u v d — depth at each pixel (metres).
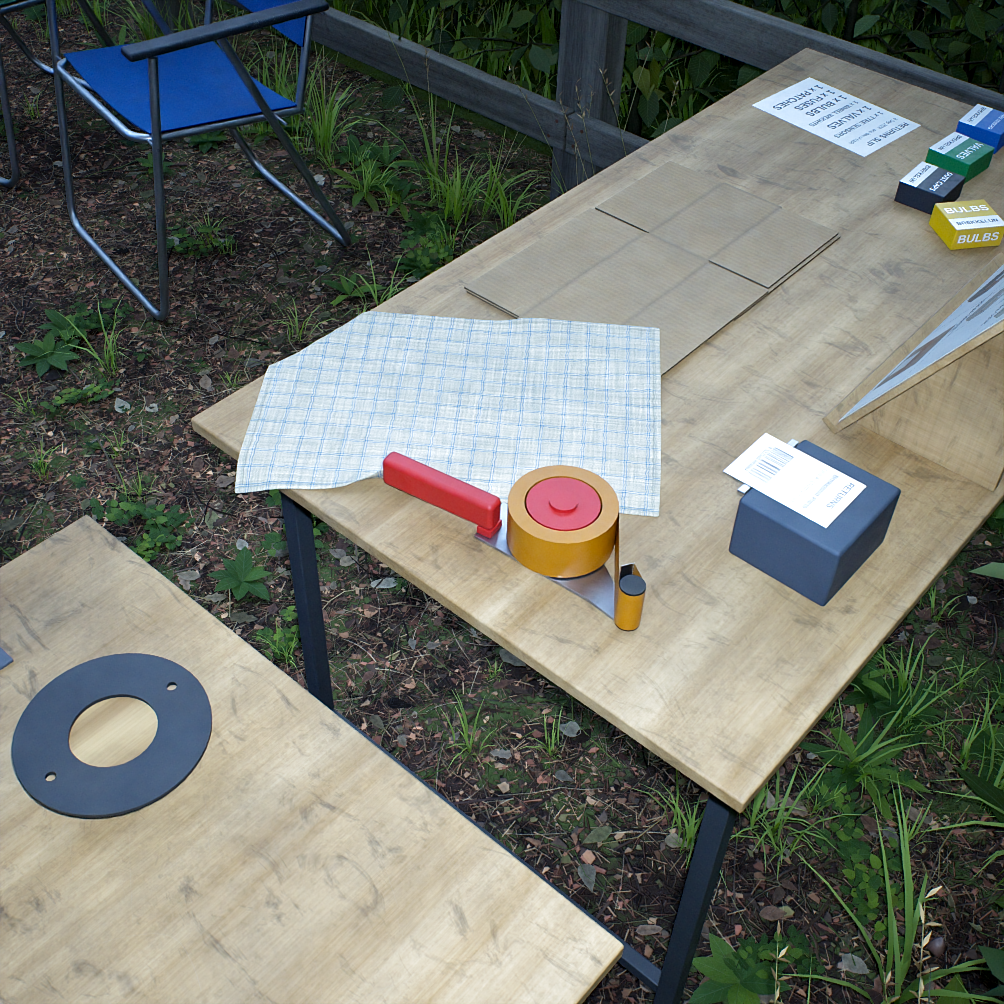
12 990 0.883
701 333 1.456
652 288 1.520
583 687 1.089
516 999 0.888
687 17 2.322
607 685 1.091
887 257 1.596
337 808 0.996
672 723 1.064
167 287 2.632
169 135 2.471
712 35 2.307
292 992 0.887
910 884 1.546
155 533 2.233
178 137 2.486
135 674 1.045
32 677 1.082
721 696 1.085
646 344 1.436
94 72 2.665
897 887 1.730
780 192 1.707
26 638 1.113
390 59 2.934
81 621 1.129
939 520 1.250
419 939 0.918
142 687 1.036
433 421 1.339
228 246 2.910
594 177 1.724
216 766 1.022
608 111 2.661
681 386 1.395
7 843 0.967
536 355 1.427
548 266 1.549
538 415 1.351
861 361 1.437
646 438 1.328
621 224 1.624
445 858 0.966
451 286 1.526
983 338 1.145
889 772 1.888
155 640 1.115
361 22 2.971
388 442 1.313
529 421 1.343
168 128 2.472
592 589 1.167
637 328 1.458
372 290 2.718
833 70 1.985
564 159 2.779
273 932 0.919
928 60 2.647
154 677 1.043
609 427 1.339
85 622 1.128
